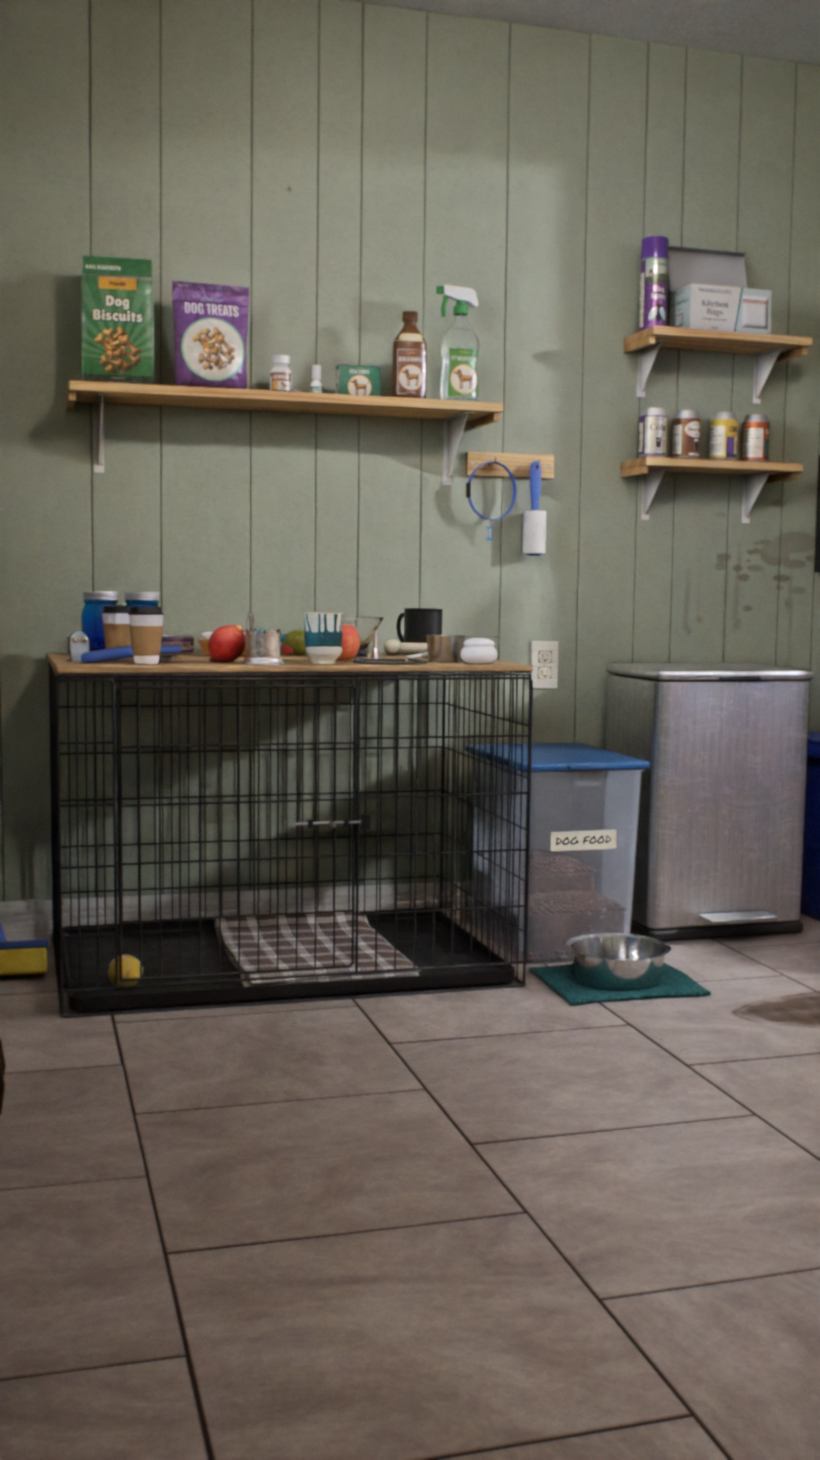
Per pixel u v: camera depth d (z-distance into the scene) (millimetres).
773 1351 1449
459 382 3140
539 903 2953
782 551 3555
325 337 3177
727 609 3528
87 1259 1632
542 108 3263
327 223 3152
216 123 3062
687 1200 1816
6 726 3070
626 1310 1532
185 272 3077
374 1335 1474
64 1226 1717
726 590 3523
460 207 3233
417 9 3157
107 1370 1398
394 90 3163
